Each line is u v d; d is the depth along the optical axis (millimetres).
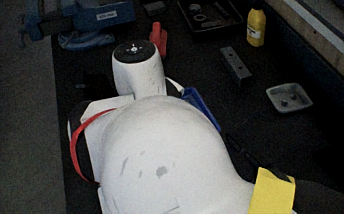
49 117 2429
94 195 862
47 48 3034
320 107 992
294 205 213
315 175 841
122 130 259
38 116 2447
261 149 910
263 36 1195
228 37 1273
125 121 272
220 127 943
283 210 210
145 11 1445
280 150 902
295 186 226
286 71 1113
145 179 230
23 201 1973
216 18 1364
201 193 233
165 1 1503
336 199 215
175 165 231
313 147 899
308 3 658
